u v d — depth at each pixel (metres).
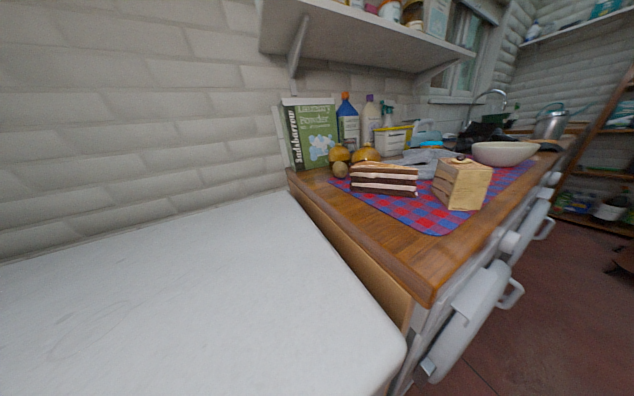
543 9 1.225
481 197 0.189
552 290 0.824
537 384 0.538
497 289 0.320
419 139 0.729
